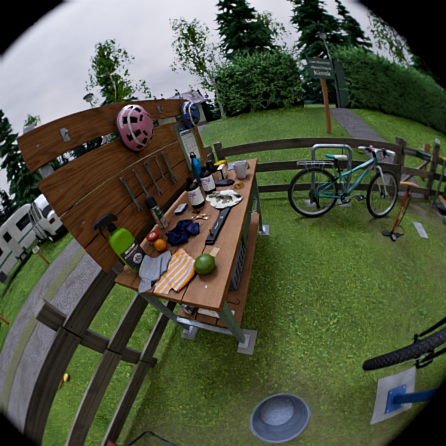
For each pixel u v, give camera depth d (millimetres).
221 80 4176
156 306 816
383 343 491
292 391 574
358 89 2432
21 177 5940
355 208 1495
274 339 882
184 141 1041
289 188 1549
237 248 563
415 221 922
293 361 723
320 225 1506
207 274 492
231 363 839
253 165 1142
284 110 3774
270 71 3310
